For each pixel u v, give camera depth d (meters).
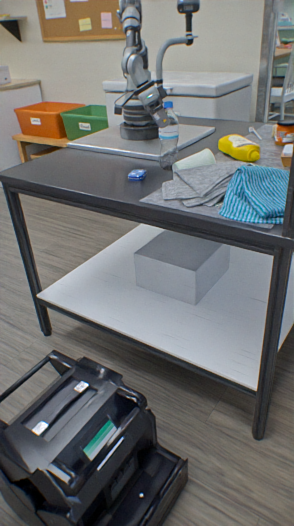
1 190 3.285
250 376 1.173
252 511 1.068
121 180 1.210
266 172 0.989
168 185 1.118
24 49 3.321
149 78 1.463
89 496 0.885
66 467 0.846
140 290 1.575
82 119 2.778
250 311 1.427
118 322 1.415
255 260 1.718
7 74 3.230
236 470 1.166
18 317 1.836
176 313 1.440
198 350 1.275
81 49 3.007
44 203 2.994
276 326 0.990
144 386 1.451
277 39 5.020
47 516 0.922
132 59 1.095
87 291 1.589
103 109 3.062
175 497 1.084
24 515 1.039
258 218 0.922
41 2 2.996
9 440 0.909
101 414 0.969
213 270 1.529
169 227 1.032
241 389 1.175
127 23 1.130
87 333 1.716
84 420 0.943
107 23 2.770
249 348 1.271
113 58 2.890
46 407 0.996
